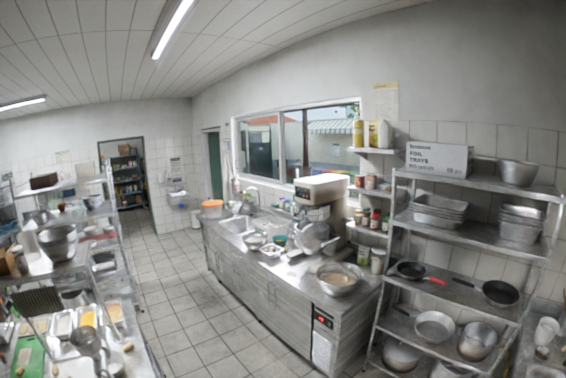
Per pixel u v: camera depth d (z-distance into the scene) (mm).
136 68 2231
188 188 4966
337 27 1731
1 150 2130
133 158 6548
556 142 744
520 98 870
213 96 3780
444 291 1133
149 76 2661
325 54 1897
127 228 4907
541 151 830
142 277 3018
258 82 2722
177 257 3711
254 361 1792
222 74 3161
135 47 1664
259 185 3057
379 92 1600
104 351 670
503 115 979
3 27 454
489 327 1026
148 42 1639
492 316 840
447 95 1228
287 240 2357
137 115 3991
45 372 520
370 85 1644
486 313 870
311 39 1975
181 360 1707
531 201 915
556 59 612
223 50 2196
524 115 875
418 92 1375
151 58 2042
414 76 1367
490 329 1014
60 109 2913
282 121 2627
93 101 3214
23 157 2520
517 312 787
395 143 1590
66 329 852
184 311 2416
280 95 2454
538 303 838
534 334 686
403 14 1281
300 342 1705
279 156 2709
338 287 1372
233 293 2622
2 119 2002
